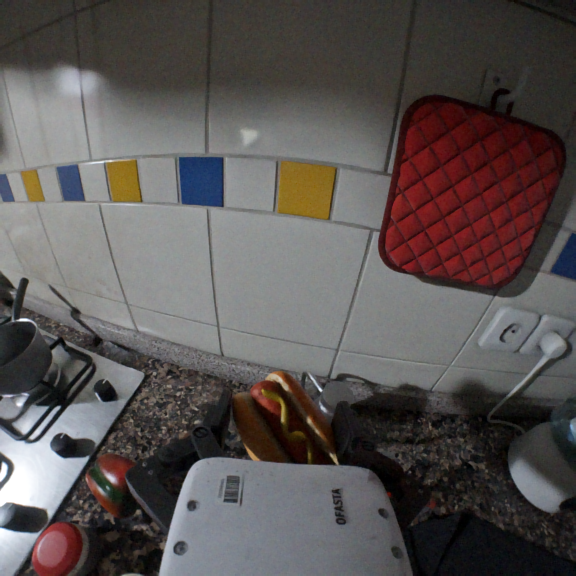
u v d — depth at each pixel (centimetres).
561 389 34.7
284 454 15.1
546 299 26.0
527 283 25.6
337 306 33.8
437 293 29.6
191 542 6.1
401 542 6.8
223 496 8.2
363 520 7.6
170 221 31.2
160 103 22.6
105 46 18.8
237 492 8.5
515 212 19.2
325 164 24.2
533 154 15.9
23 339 36.1
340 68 18.4
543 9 10.6
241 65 19.5
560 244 21.7
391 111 19.8
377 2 14.2
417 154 19.1
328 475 10.1
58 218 34.5
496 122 15.6
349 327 35.4
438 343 34.0
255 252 31.5
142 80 21.1
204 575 5.1
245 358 43.8
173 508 8.3
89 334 49.8
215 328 40.9
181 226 31.3
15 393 28.3
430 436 37.0
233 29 17.4
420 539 22.5
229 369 43.5
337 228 27.8
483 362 34.5
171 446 11.5
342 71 18.5
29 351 30.0
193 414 38.5
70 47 18.8
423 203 21.3
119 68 20.3
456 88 16.9
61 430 29.9
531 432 29.2
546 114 15.4
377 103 19.6
